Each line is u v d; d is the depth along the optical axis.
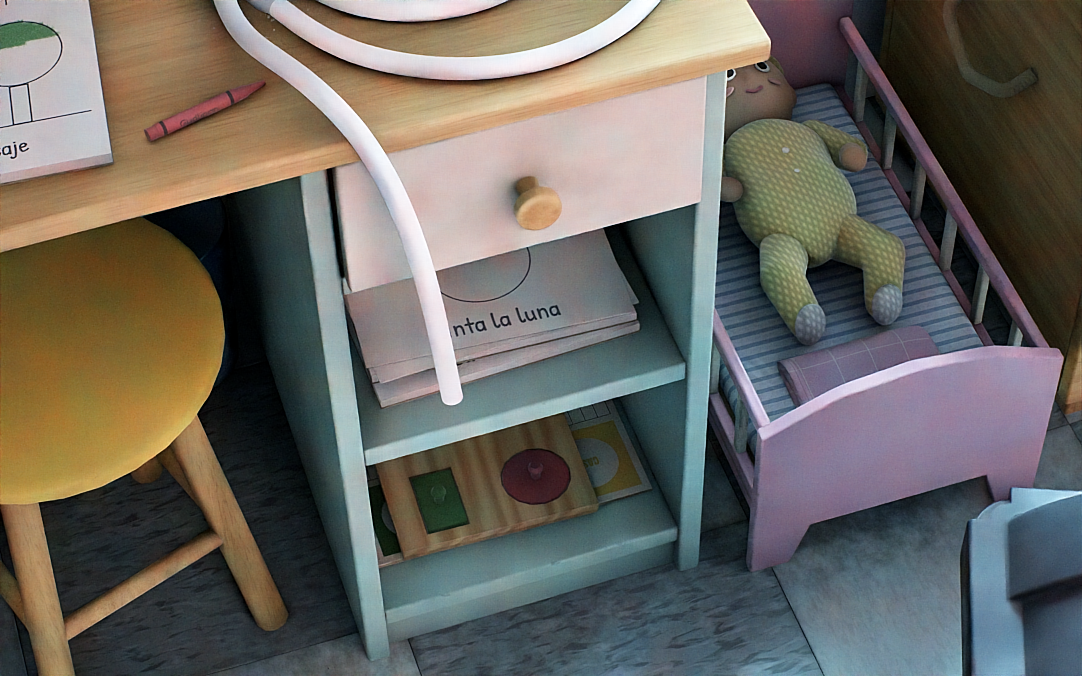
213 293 1.590
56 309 1.580
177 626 1.800
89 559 1.843
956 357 1.699
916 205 1.941
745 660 1.771
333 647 1.785
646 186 1.448
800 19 1.990
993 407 1.756
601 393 1.623
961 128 1.953
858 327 1.855
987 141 1.906
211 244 1.931
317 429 1.678
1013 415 1.774
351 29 1.392
